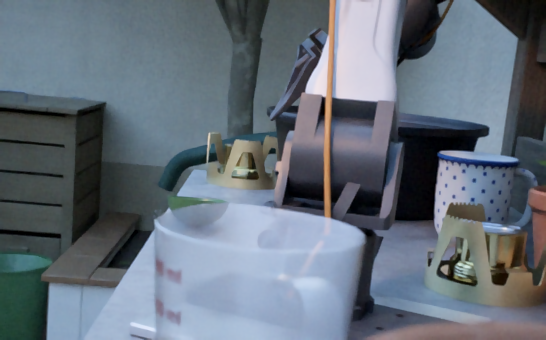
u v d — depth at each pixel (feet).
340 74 2.010
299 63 3.129
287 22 11.535
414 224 3.549
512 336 0.764
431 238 3.291
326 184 1.928
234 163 4.047
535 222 2.833
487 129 3.689
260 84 11.692
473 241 2.407
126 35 11.557
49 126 10.107
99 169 11.749
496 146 5.425
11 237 10.354
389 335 0.708
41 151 10.164
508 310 2.390
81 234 10.961
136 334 1.907
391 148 1.976
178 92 11.707
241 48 9.681
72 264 9.057
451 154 3.278
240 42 9.664
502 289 2.410
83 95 11.709
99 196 11.904
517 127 4.327
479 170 3.043
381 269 2.728
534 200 2.799
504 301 2.417
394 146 1.980
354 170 1.939
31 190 10.254
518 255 2.497
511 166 3.065
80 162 10.545
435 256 2.512
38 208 10.297
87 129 10.807
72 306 8.717
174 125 11.794
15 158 10.178
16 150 10.160
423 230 3.436
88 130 10.873
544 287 2.473
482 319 2.179
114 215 11.747
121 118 11.772
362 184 1.947
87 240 10.175
